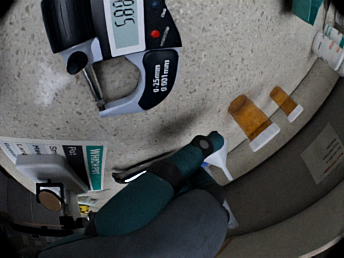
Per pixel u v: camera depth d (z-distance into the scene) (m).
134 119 0.107
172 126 0.139
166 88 0.073
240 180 0.387
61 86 0.054
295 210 0.195
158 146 0.163
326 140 0.160
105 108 0.069
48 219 1.025
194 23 0.057
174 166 0.063
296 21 0.057
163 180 0.054
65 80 0.053
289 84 0.190
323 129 0.171
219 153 0.247
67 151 0.097
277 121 0.292
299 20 0.054
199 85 0.104
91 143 0.105
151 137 0.140
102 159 0.135
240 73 0.109
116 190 0.272
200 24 0.059
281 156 0.285
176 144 0.179
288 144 0.271
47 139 0.074
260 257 0.126
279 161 0.288
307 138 0.219
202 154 0.077
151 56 0.053
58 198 0.086
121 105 0.072
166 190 0.050
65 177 0.106
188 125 0.150
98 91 0.058
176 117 0.128
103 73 0.063
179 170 0.063
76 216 0.124
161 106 0.107
